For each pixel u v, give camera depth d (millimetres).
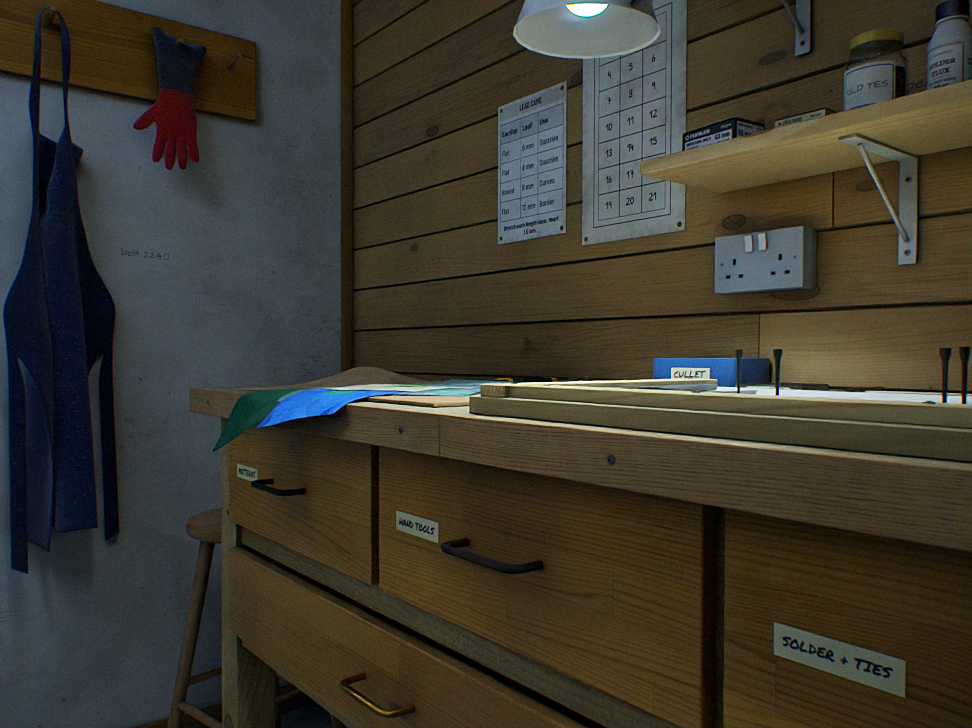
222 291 1964
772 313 1183
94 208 1777
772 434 514
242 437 1267
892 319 1044
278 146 2050
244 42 1970
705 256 1275
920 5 1012
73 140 1747
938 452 435
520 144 1629
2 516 1675
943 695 443
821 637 499
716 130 1072
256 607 1229
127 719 1841
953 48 849
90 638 1787
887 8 1045
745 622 543
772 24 1177
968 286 971
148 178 1849
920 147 972
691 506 578
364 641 962
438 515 834
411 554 876
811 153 1002
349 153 2178
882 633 470
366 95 2127
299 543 1104
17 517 1558
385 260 2059
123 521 1827
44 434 1633
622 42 895
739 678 547
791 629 515
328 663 1038
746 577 542
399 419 833
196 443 1930
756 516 535
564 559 684
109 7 1772
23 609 1702
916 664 454
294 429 1038
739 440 533
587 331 1485
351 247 2187
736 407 543
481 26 1729
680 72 1308
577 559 671
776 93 1173
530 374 1614
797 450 479
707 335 1273
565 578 683
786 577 518
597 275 1463
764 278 1147
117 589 1822
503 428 697
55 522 1619
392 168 2027
